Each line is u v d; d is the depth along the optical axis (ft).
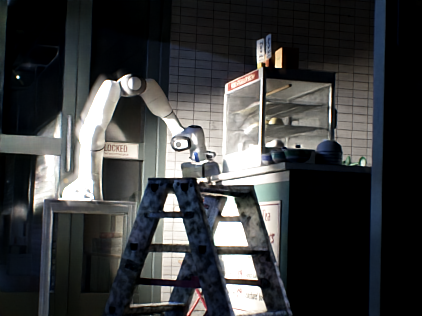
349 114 19.842
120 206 15.830
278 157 13.902
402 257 10.567
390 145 10.613
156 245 12.238
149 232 12.045
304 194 13.415
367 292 13.591
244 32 19.299
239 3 19.308
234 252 12.043
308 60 19.658
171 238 18.596
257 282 12.614
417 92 10.713
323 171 13.521
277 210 13.673
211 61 19.061
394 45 10.705
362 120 19.917
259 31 19.393
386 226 10.536
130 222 15.828
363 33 20.051
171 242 18.591
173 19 18.892
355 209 13.621
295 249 13.324
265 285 12.513
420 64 10.745
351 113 19.857
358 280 13.564
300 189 13.403
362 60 20.005
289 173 13.372
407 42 10.742
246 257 14.797
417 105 10.702
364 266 13.604
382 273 10.486
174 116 17.112
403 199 10.617
